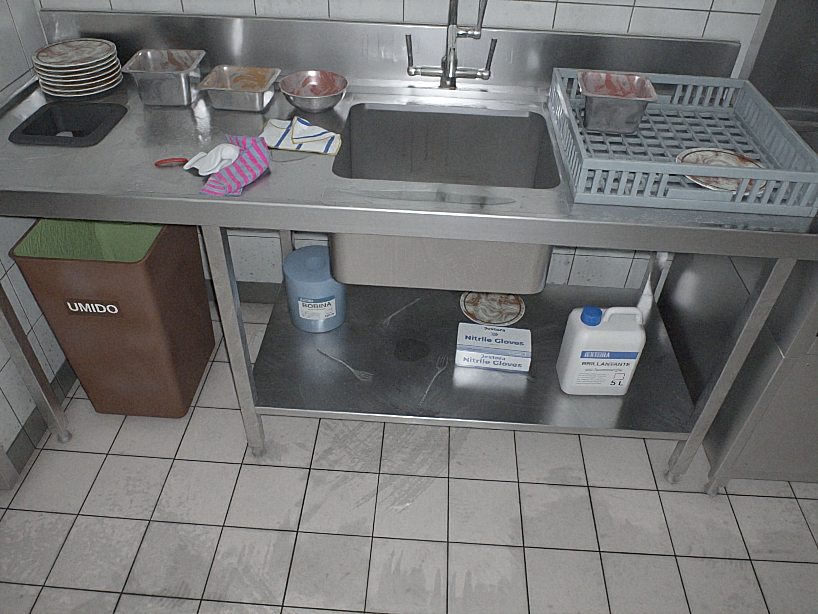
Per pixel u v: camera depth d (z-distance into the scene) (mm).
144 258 1561
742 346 1480
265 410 1737
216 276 1435
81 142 1446
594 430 1712
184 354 1909
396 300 2087
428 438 1941
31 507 1721
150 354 1768
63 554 1623
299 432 1944
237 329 1538
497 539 1694
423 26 1692
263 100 1585
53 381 1943
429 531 1706
